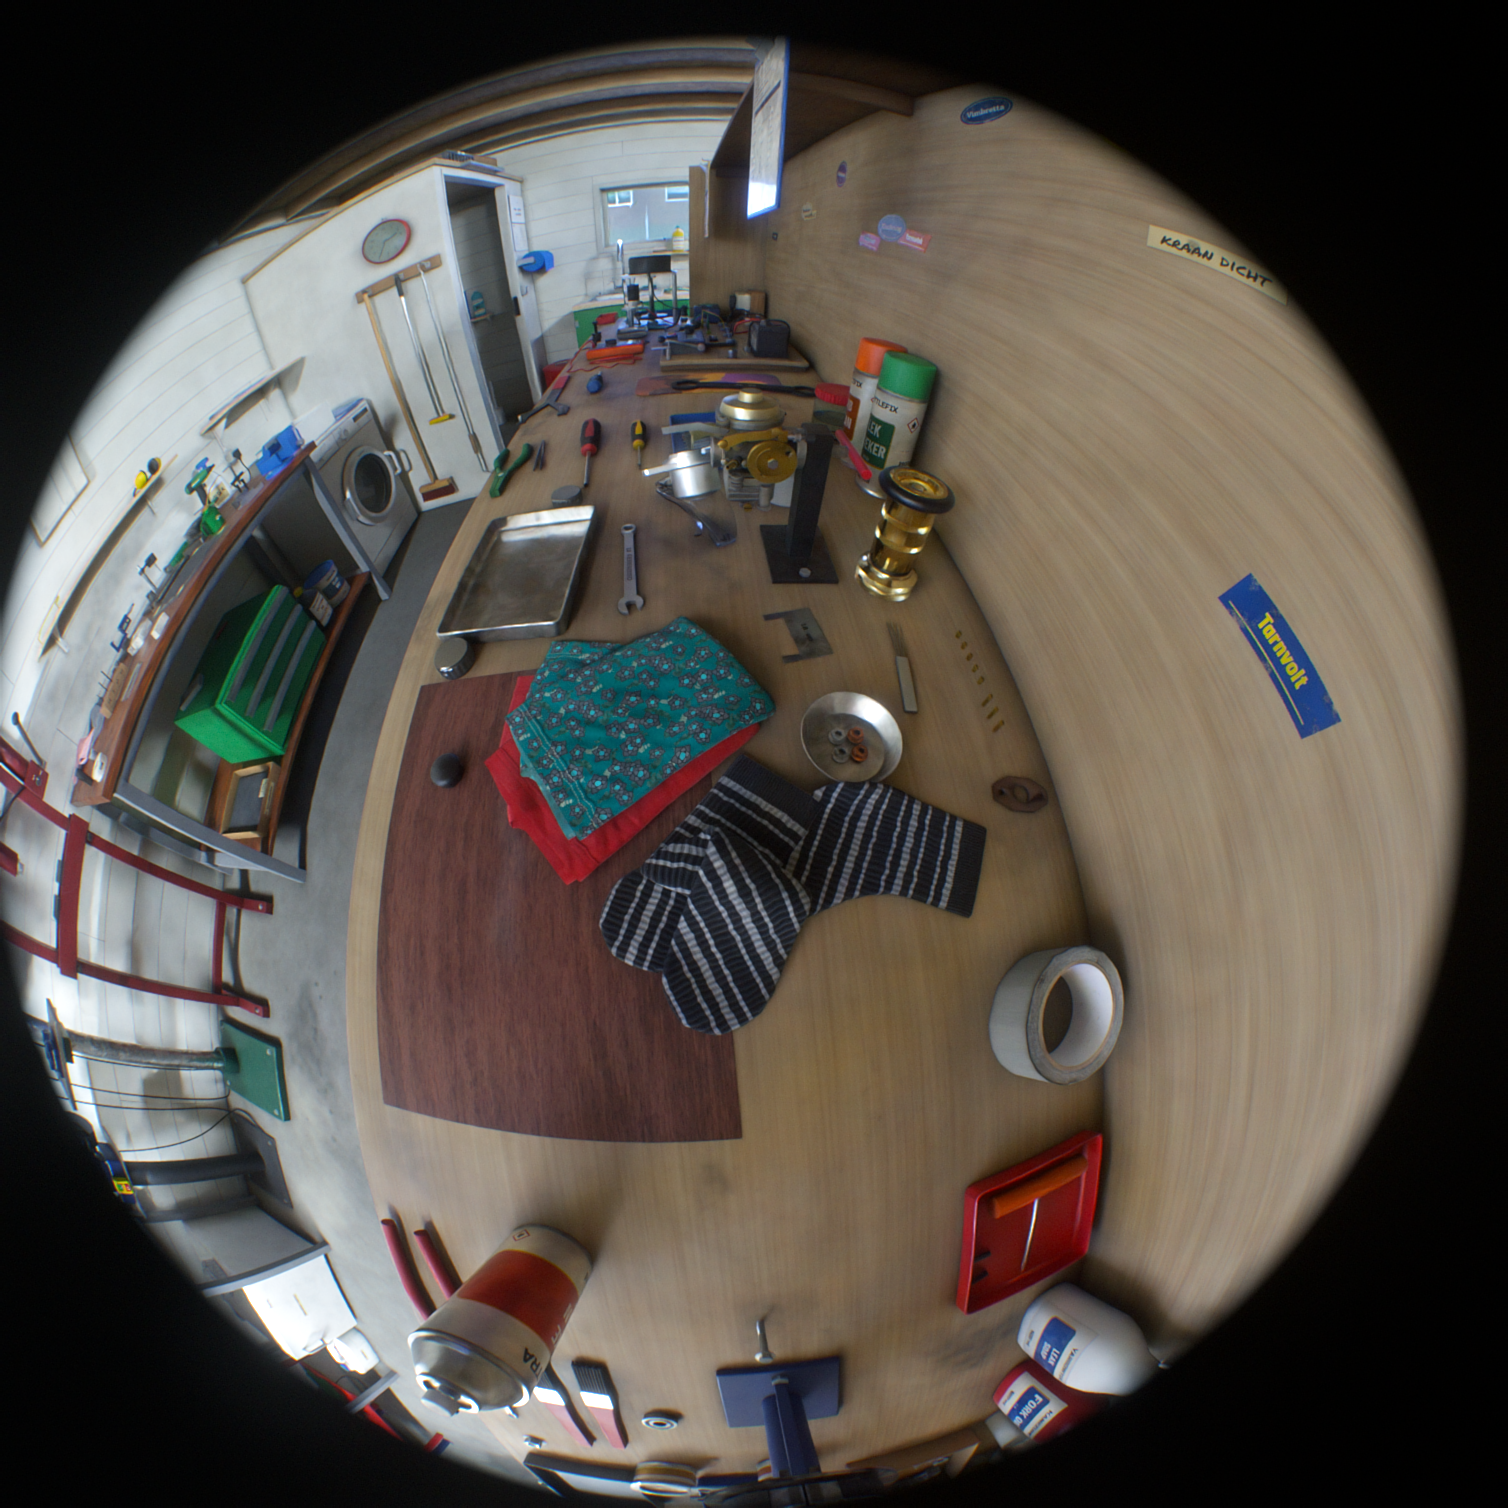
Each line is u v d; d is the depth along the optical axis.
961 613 0.427
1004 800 0.334
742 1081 0.253
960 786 0.343
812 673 0.385
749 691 0.347
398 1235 0.160
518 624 0.377
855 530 0.478
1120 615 0.240
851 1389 0.103
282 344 0.654
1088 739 0.295
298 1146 0.693
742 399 0.282
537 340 1.940
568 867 0.298
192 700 0.791
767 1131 0.238
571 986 0.275
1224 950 0.148
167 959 0.645
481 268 1.336
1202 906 0.174
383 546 1.693
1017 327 0.217
